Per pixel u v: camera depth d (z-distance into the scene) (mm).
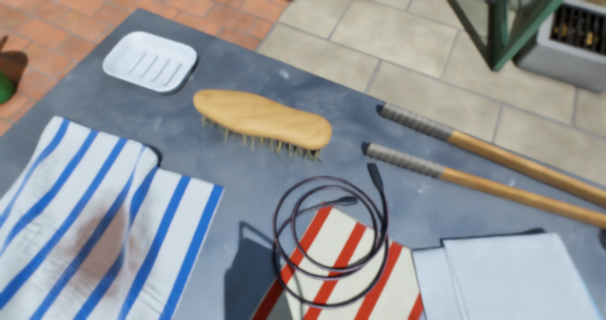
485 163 397
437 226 362
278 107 375
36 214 360
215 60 474
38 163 385
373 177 381
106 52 481
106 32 1648
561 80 1494
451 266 335
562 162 1312
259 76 460
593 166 1304
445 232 359
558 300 319
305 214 368
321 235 355
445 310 319
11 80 1505
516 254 339
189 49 454
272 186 384
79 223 362
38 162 386
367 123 424
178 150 405
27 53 1581
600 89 1448
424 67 1540
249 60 474
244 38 1626
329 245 350
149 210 361
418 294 328
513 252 340
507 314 314
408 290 330
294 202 375
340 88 450
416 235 357
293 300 325
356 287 331
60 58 1566
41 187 373
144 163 372
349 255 346
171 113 431
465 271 332
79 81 456
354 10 1722
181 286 332
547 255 336
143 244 338
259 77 459
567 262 329
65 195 377
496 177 389
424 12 1715
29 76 1516
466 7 1732
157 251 345
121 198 375
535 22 1269
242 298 328
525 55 1480
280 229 356
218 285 333
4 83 1407
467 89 1484
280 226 362
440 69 1535
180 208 370
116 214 366
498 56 1495
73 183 384
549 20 1470
